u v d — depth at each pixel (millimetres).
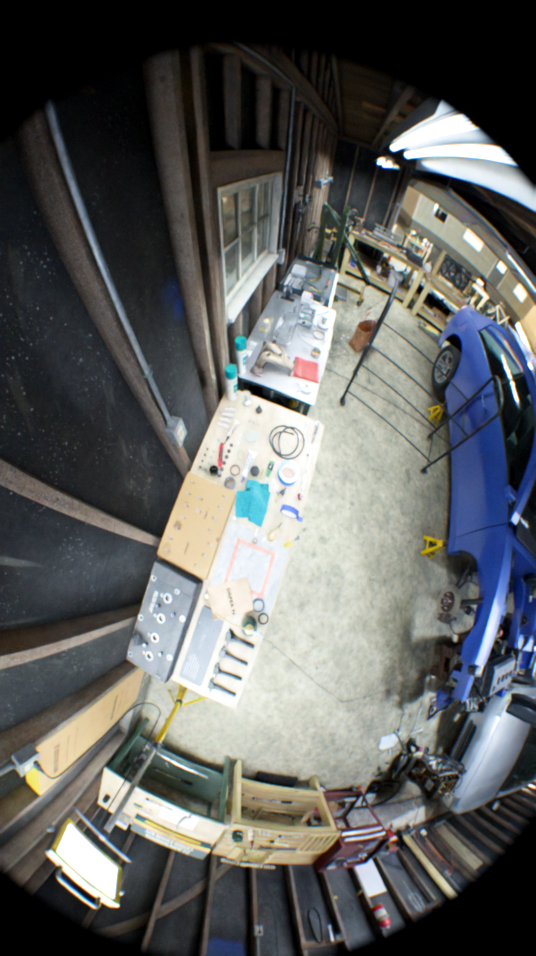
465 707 912
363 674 1677
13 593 386
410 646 1709
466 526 1340
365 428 2218
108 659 1023
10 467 280
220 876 567
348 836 661
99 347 483
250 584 1120
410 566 1892
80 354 432
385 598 1833
